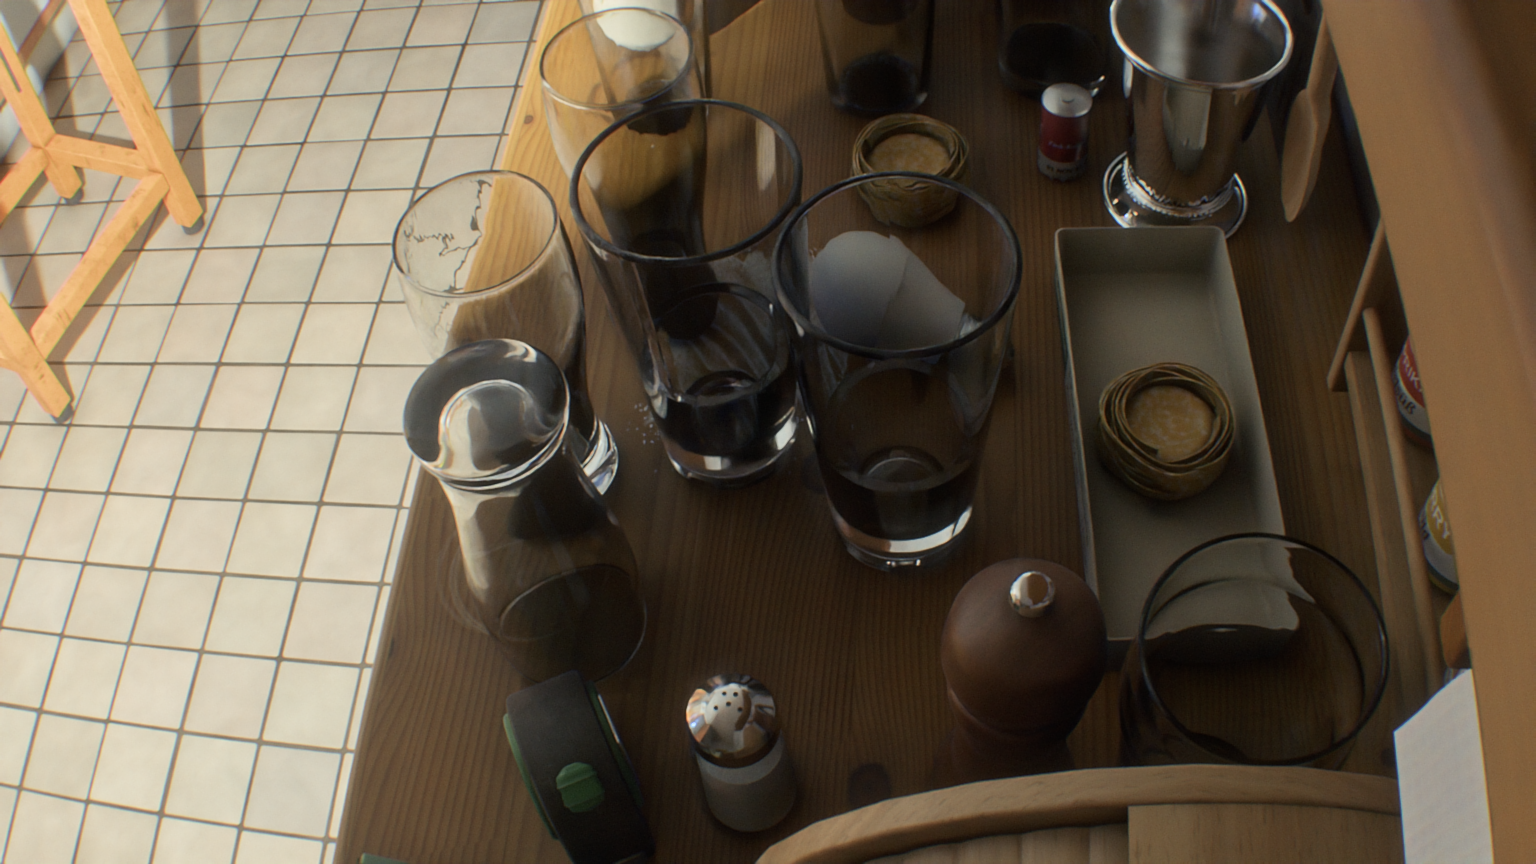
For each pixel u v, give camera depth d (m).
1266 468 0.615
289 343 1.879
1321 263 0.719
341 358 1.856
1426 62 0.083
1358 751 0.564
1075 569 0.627
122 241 1.858
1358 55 0.099
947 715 0.591
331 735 1.537
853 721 0.592
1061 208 0.752
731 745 0.502
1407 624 0.493
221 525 1.713
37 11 2.188
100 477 1.770
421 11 2.283
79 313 1.950
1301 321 0.698
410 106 2.142
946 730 0.587
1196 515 0.636
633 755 0.590
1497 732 0.070
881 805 0.421
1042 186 0.762
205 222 2.034
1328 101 0.607
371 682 0.618
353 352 1.861
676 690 0.606
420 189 2.032
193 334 1.904
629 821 0.531
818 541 0.645
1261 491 0.622
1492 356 0.073
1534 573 0.066
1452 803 0.248
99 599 1.659
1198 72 0.722
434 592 0.642
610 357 0.714
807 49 0.840
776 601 0.628
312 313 1.907
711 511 0.658
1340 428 0.659
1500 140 0.075
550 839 0.570
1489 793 0.070
